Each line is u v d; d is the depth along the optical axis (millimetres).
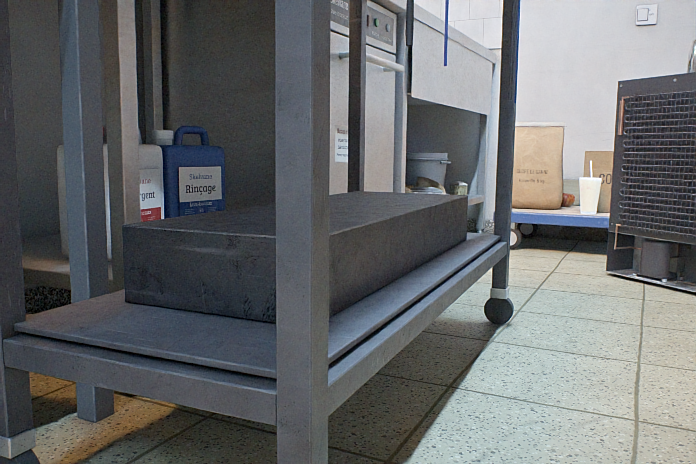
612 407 1009
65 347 647
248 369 561
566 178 2971
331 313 727
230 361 572
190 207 1417
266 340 637
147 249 759
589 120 2895
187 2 1725
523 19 2976
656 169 1909
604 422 952
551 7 2913
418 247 1039
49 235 1556
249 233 704
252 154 1684
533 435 907
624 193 2010
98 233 911
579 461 830
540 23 2943
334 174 1661
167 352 598
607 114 2857
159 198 1272
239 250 704
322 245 519
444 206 1182
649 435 908
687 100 1802
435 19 2189
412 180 2892
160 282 756
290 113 494
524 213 2575
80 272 905
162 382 584
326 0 497
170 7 1754
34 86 1488
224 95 1704
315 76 488
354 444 874
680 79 1819
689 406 1014
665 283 1913
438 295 903
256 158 1680
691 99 1781
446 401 1029
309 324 510
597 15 2828
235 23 1661
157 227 750
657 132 1899
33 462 704
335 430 918
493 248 1350
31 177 1499
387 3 1850
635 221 1977
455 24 3119
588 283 1975
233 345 619
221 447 860
